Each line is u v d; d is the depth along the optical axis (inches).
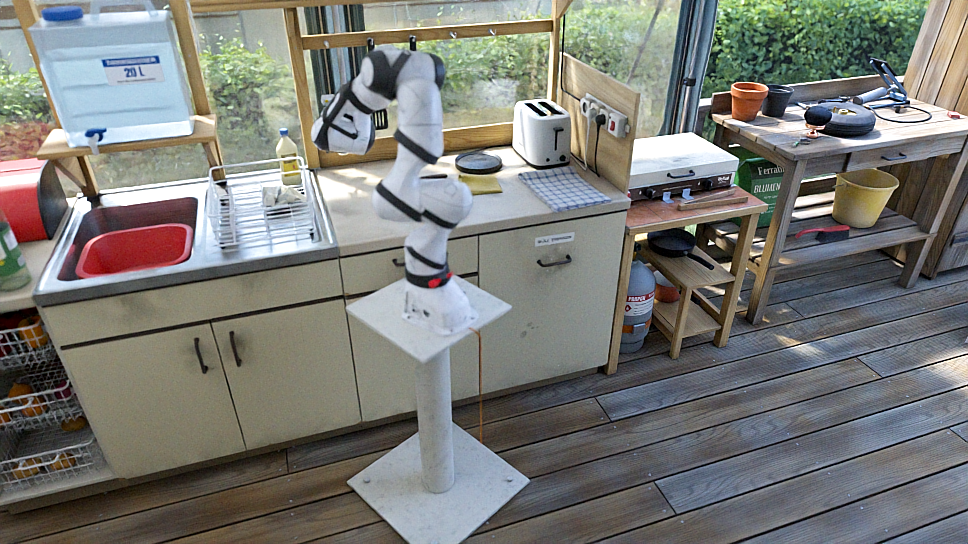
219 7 74.25
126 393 76.01
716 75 212.92
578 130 97.37
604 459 90.11
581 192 86.90
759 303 114.41
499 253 83.72
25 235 75.04
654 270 124.79
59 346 71.17
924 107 118.21
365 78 61.25
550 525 80.99
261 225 79.45
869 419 96.73
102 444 79.30
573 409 98.56
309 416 86.93
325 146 74.06
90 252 77.02
